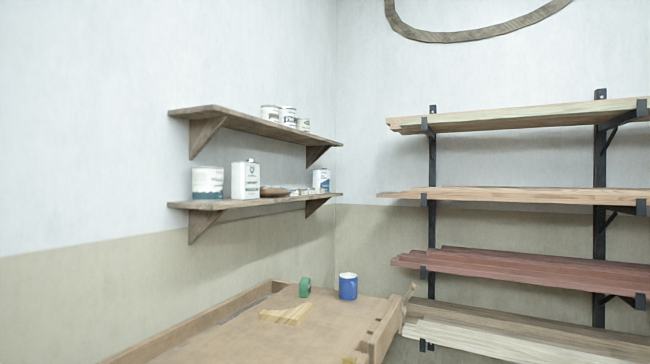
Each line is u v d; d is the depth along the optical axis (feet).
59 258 2.526
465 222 6.470
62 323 2.548
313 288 4.618
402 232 7.050
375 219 7.333
